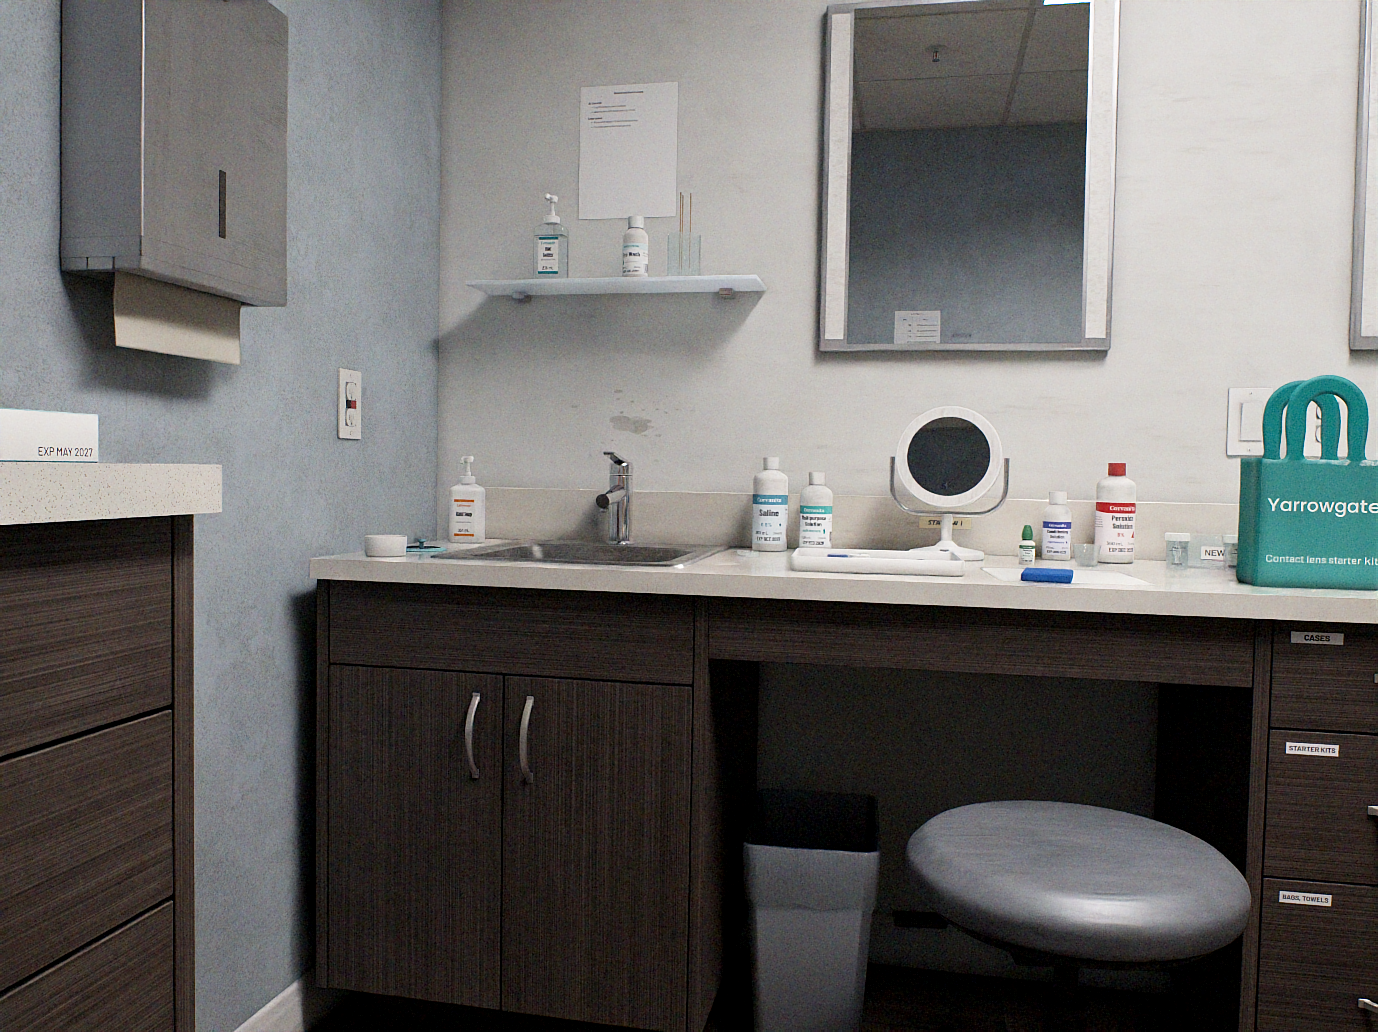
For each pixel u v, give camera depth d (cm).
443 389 214.7
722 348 202.6
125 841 63.2
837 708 200.4
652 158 204.1
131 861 63.7
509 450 212.2
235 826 153.1
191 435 141.7
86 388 123.4
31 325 115.4
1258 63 181.8
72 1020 59.3
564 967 157.0
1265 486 143.1
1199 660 137.6
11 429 58.5
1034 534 189.9
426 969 161.7
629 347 206.4
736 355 202.1
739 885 185.9
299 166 164.7
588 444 208.7
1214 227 184.1
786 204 199.2
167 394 136.9
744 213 200.9
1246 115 182.4
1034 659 141.8
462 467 214.4
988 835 130.6
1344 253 180.0
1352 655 133.8
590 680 155.2
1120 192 187.1
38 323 116.3
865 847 188.4
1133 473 188.2
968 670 143.6
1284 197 181.6
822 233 196.0
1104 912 112.2
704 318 203.2
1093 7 184.9
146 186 117.1
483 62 210.6
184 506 64.6
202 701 145.3
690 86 202.3
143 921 64.8
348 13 177.4
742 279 188.6
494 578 155.1
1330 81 179.5
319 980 165.5
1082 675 140.6
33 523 56.1
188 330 132.5
